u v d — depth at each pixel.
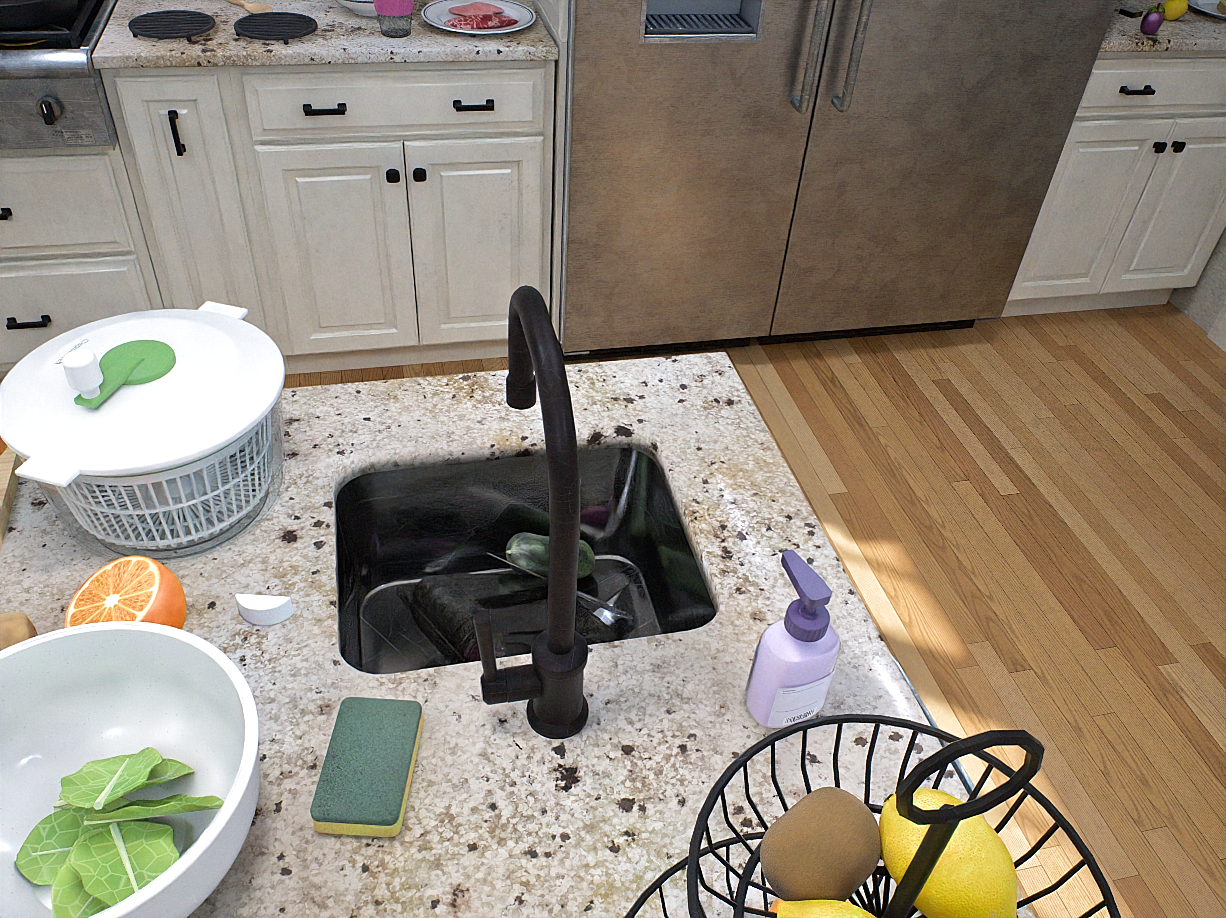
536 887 0.761
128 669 0.804
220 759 0.795
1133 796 1.906
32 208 2.218
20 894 0.722
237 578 0.980
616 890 0.763
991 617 2.237
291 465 1.111
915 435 2.733
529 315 0.752
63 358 0.859
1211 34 2.658
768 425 2.725
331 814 0.768
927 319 2.962
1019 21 2.400
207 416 0.907
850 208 2.641
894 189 2.634
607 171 2.410
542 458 1.207
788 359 2.979
